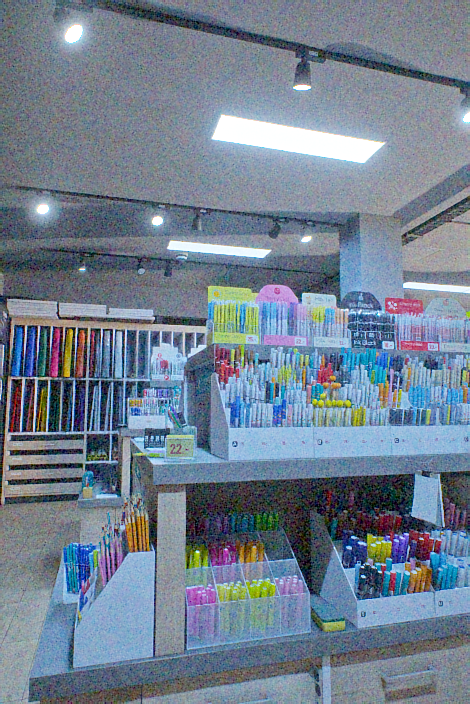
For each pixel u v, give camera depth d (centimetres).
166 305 710.2
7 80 263.4
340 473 127.1
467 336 185.4
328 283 653.1
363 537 144.4
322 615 125.2
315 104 284.2
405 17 221.0
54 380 611.5
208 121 301.0
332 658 122.8
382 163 352.5
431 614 131.0
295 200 415.2
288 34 231.0
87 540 300.5
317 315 165.1
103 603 108.9
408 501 156.7
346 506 151.3
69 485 582.9
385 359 157.0
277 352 148.1
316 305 174.7
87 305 594.5
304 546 173.0
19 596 286.5
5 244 526.3
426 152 337.4
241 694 115.5
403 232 490.6
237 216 449.7
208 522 138.6
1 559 356.8
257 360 144.1
